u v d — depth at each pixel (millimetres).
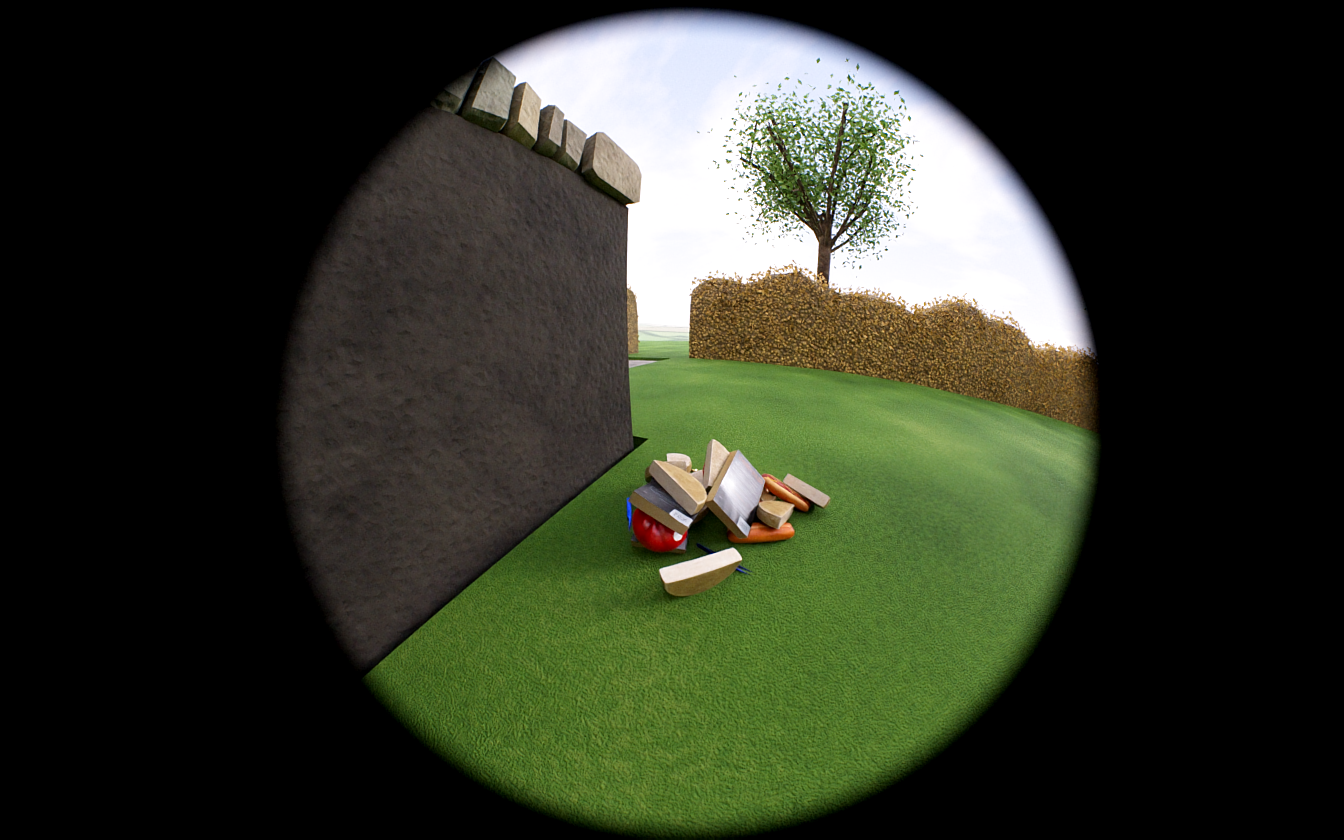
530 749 112
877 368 3146
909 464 749
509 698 164
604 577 391
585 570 401
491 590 317
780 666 240
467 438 357
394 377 219
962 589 260
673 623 316
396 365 219
